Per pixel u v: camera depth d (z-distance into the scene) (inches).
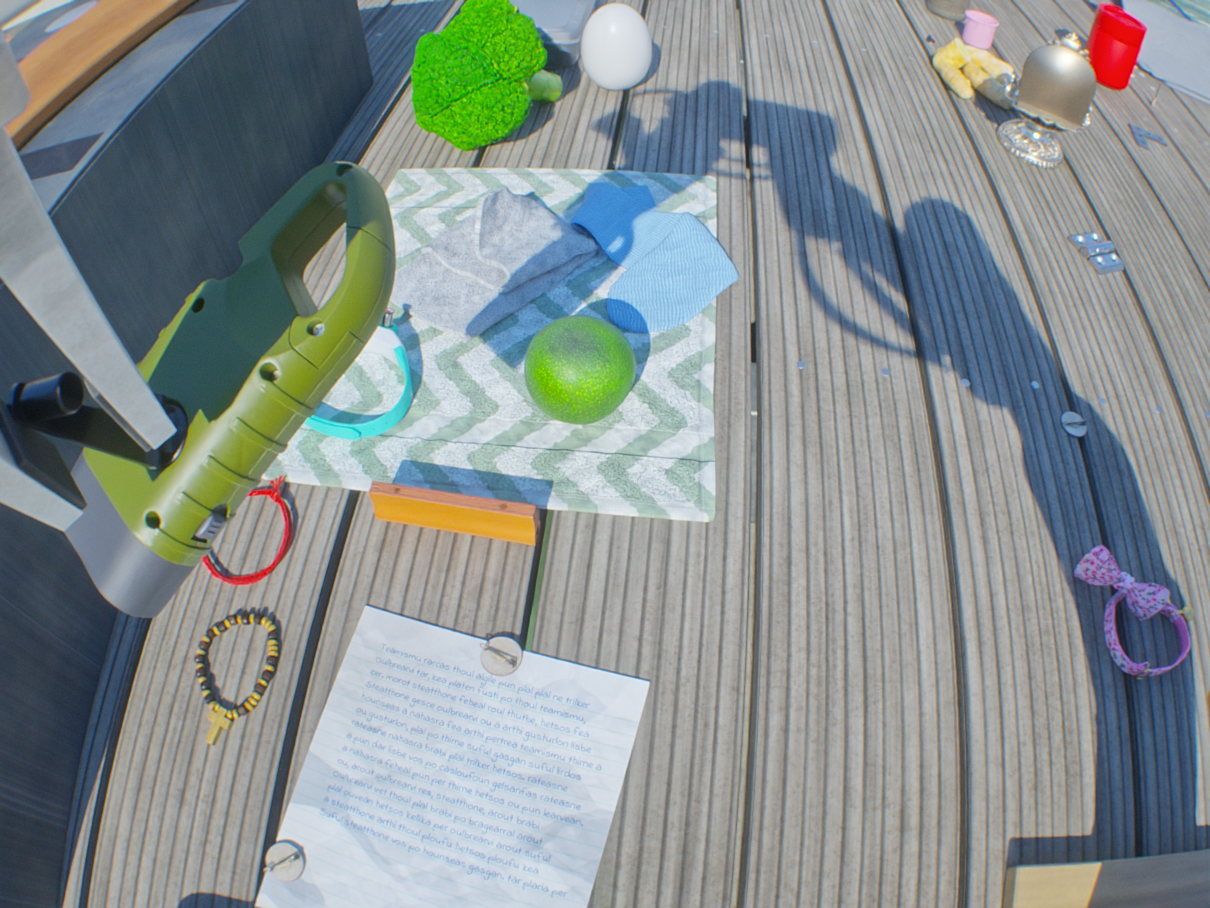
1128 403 20.20
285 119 23.11
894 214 24.74
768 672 16.08
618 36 26.41
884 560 17.50
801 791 14.60
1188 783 13.74
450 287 21.90
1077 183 27.32
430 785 14.66
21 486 4.40
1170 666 15.05
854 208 24.78
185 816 13.89
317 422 18.84
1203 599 16.47
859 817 14.21
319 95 25.32
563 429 19.43
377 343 20.35
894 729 15.24
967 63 30.93
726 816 14.37
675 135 27.16
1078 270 23.55
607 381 17.01
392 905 13.17
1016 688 15.58
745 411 19.91
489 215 21.61
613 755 15.07
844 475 18.81
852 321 21.73
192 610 16.74
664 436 19.29
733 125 27.65
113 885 12.69
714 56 31.20
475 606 17.00
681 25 33.24
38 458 4.71
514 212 22.50
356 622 16.74
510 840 14.05
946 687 15.70
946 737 15.06
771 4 35.32
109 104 15.28
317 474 18.71
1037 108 24.80
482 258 21.71
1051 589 16.91
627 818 14.38
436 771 14.83
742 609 16.91
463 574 17.43
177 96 16.53
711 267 21.97
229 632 16.46
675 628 16.69
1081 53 21.88
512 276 20.97
